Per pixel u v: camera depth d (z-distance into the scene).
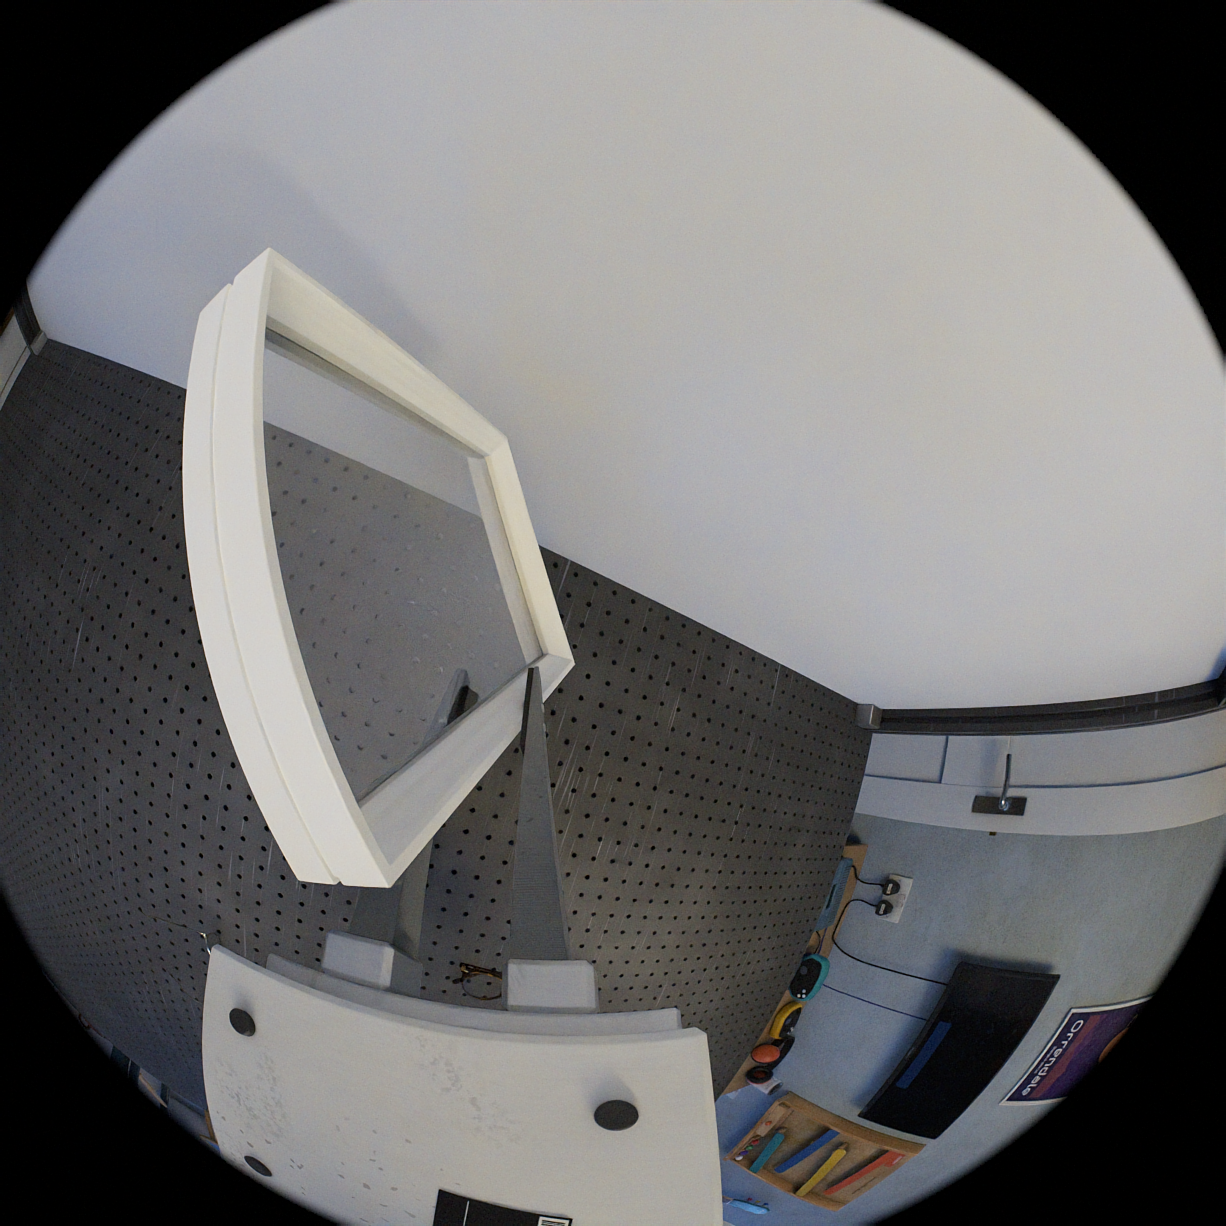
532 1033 0.053
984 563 0.239
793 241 0.113
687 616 0.559
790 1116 0.600
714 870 0.536
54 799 0.137
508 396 0.259
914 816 0.851
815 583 0.368
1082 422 0.100
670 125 0.079
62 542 0.197
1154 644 0.164
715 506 0.312
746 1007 0.539
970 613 0.305
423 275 0.170
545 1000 0.059
